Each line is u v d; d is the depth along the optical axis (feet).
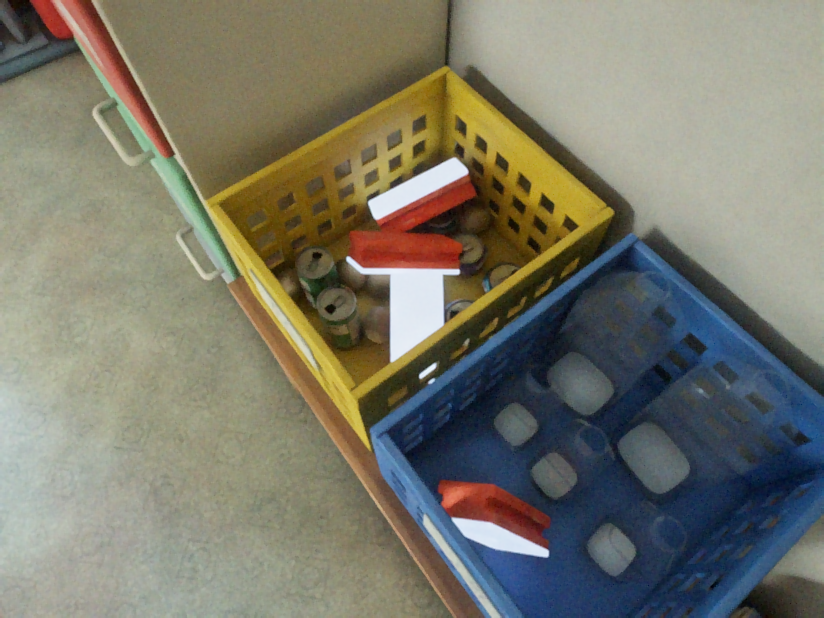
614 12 1.821
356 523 3.757
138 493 3.855
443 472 2.469
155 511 3.802
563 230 2.522
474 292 2.868
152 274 4.624
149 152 2.544
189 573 3.632
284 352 2.752
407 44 2.476
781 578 2.844
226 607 3.545
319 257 2.691
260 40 2.019
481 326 2.165
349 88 2.453
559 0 1.977
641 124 1.978
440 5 2.429
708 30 1.602
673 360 2.574
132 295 4.538
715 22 1.573
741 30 1.528
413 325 2.548
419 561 2.333
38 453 3.982
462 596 2.275
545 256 2.105
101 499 3.840
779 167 1.652
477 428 2.555
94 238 4.785
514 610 1.587
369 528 3.743
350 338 2.618
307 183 2.739
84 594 3.586
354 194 2.819
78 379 4.224
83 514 3.798
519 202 2.907
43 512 3.806
